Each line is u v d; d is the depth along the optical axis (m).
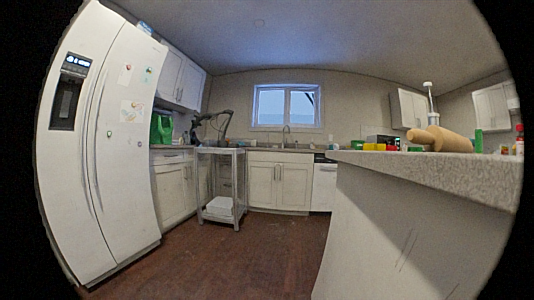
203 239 1.068
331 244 0.413
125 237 0.429
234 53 1.813
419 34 0.668
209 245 1.001
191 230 1.165
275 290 0.609
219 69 2.267
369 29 1.012
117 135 0.473
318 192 1.700
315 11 0.960
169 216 1.039
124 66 0.400
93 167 0.275
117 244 0.340
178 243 0.898
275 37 1.477
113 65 0.312
